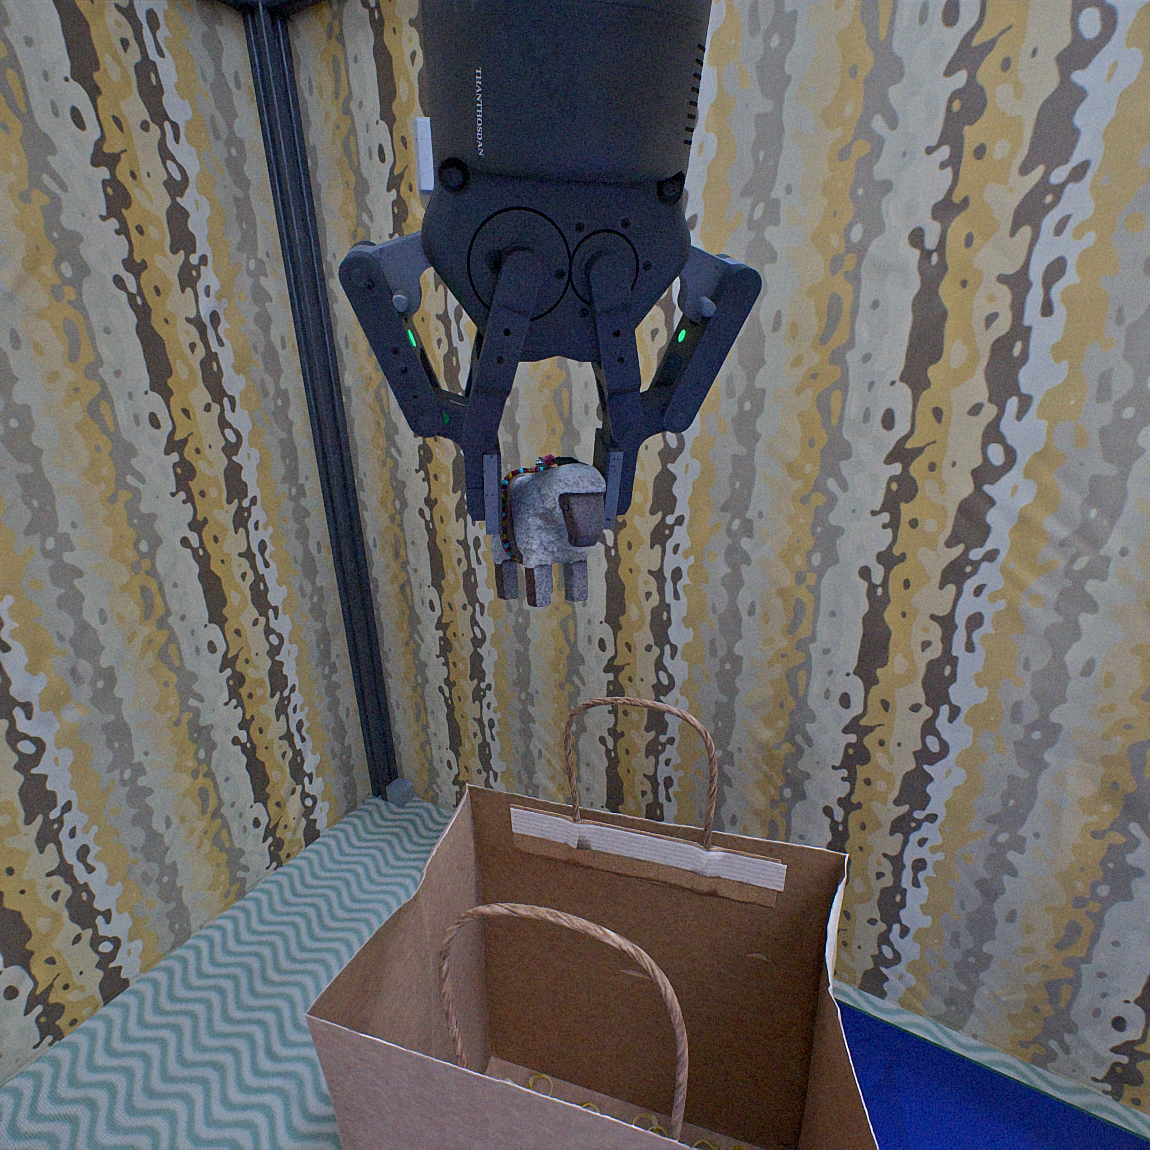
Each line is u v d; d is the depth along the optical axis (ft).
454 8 0.453
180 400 1.940
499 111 0.473
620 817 1.399
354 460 2.440
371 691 2.734
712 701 1.959
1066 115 1.162
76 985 1.937
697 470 1.744
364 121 1.932
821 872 1.288
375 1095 1.023
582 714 2.255
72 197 1.628
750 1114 1.592
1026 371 1.310
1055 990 1.696
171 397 1.916
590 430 1.874
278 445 2.260
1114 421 1.264
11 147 1.510
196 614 2.090
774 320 1.523
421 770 2.873
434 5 0.468
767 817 1.992
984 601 1.485
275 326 2.179
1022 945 1.703
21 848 1.753
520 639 2.293
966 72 1.212
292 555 2.383
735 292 0.652
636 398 0.708
